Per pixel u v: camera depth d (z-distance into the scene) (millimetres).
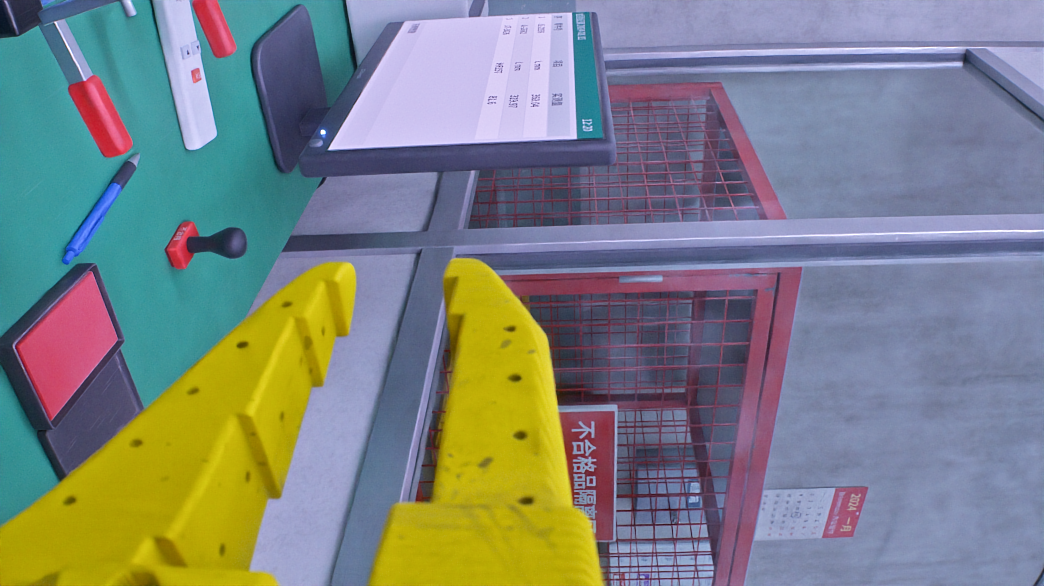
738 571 1729
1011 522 2907
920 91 1928
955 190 2087
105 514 78
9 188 484
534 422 91
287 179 996
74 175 555
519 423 91
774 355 1359
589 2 1834
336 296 119
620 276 1267
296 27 998
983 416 2578
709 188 2020
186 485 82
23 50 496
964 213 2127
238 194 846
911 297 2300
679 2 1826
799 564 3075
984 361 2437
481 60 1003
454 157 785
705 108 1979
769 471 2757
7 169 482
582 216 2097
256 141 897
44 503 79
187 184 730
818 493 2816
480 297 111
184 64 691
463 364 99
